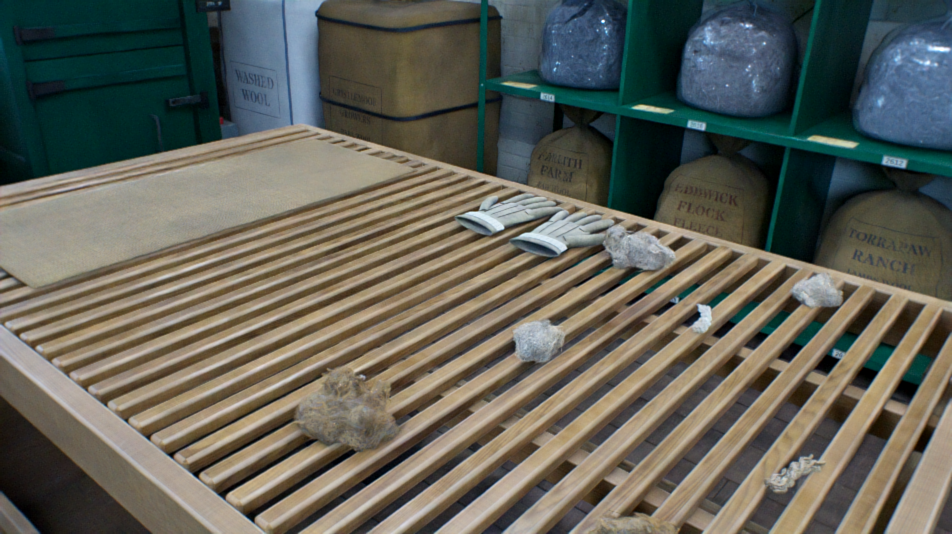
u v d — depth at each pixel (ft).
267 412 3.154
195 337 3.755
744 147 9.582
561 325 3.888
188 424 3.070
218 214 5.147
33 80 10.073
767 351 3.703
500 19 12.038
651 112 9.135
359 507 2.663
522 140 13.040
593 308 4.067
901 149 7.852
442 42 11.145
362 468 2.866
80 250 4.550
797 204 9.087
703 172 9.610
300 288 4.204
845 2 8.233
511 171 13.408
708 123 8.717
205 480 2.784
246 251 4.678
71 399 3.231
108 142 11.052
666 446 3.014
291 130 7.226
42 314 3.866
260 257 4.569
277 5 12.346
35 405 3.448
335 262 4.574
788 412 8.131
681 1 9.818
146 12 10.939
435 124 11.526
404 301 4.110
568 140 10.735
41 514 6.524
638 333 3.832
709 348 3.899
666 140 10.667
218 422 3.145
